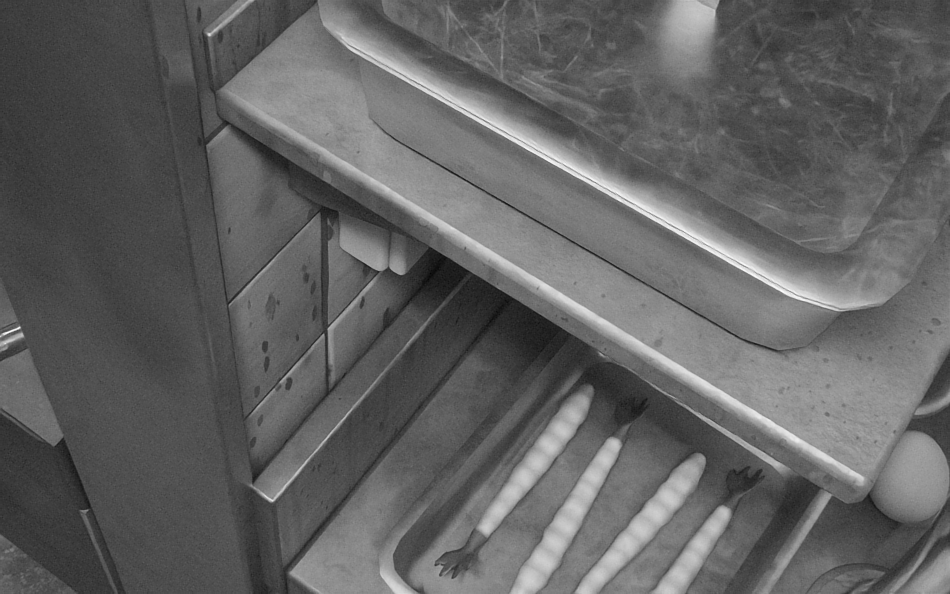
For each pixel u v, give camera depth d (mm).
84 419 685
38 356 654
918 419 794
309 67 420
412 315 702
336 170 402
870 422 365
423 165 402
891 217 339
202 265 467
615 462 759
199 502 665
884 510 740
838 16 383
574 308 379
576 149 343
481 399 780
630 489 751
